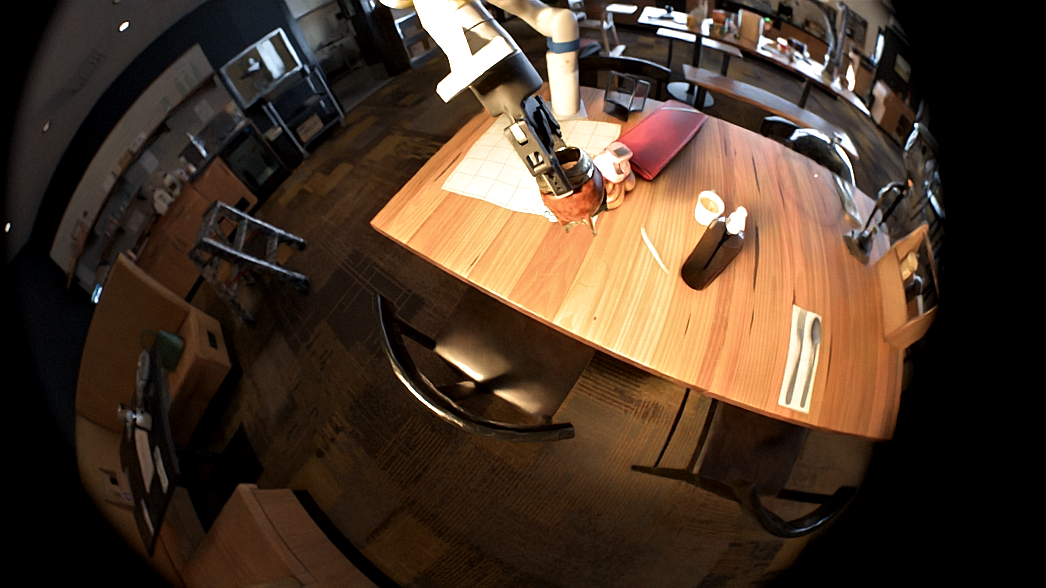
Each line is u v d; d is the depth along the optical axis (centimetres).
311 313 148.0
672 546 29.7
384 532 61.6
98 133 76.7
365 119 314.5
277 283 173.6
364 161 243.3
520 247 54.1
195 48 153.1
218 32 168.2
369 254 166.1
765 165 45.9
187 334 106.6
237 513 35.8
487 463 80.0
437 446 88.4
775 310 27.7
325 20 571.3
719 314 33.1
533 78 25.8
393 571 45.8
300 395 113.5
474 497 70.8
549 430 32.0
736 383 24.8
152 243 148.0
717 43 167.7
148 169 152.6
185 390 85.1
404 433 94.3
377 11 325.7
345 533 60.0
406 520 66.0
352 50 620.5
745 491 11.7
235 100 225.9
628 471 62.3
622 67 103.6
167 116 146.2
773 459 19.2
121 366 58.1
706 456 32.0
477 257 55.4
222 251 114.0
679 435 63.4
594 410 83.2
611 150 48.6
